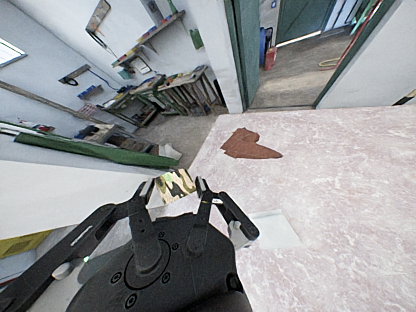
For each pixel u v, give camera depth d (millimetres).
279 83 1746
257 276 266
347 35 1766
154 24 1124
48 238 1788
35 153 396
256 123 536
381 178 278
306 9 1907
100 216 74
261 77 2038
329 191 302
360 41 699
